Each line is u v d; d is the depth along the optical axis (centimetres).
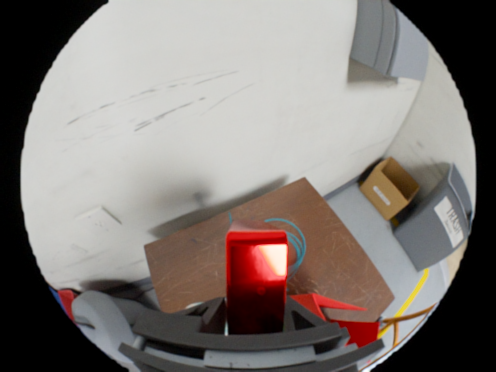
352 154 73.1
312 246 34.7
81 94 14.9
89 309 29.2
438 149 63.5
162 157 29.9
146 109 22.3
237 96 28.2
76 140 18.6
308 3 18.6
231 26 18.8
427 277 63.6
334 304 17.5
